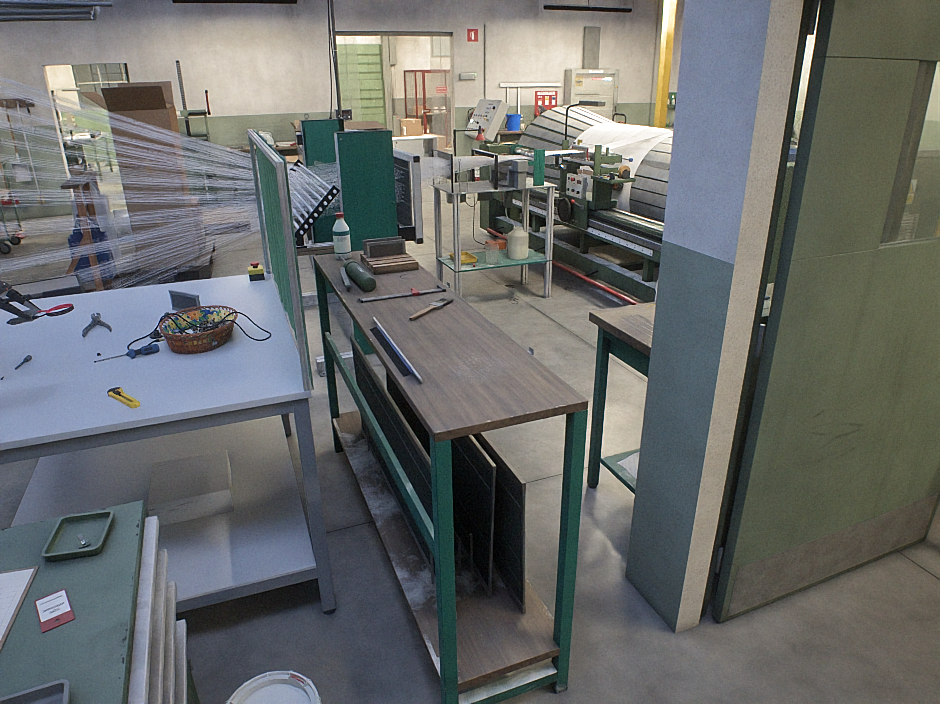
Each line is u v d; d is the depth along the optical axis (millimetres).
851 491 2193
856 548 2350
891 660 2024
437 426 1455
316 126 4877
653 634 2157
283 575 2129
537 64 11264
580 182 5333
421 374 1711
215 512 2414
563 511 1701
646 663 2049
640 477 2213
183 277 6221
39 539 1356
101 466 2727
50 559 1286
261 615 2257
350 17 9875
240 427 3030
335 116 10174
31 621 1143
